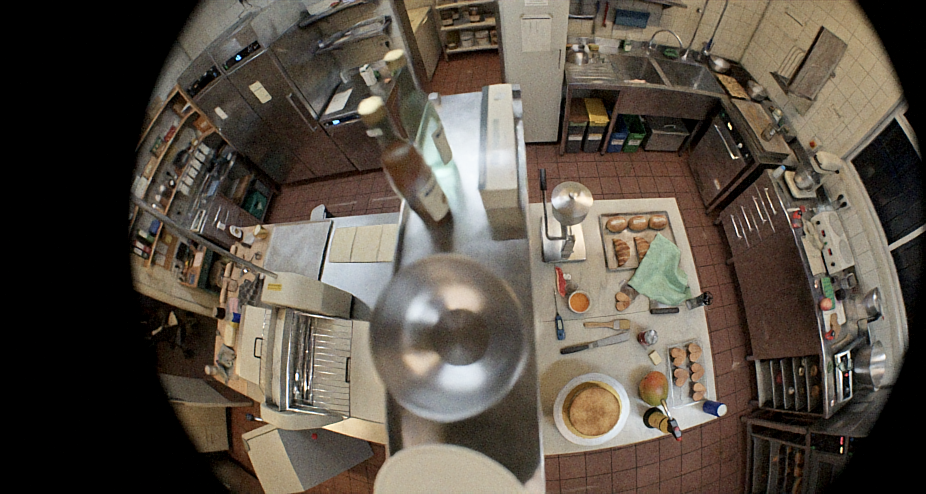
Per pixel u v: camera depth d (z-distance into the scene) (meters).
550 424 0.921
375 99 0.278
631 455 1.468
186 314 1.703
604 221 1.317
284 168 2.239
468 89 3.189
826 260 1.124
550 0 1.341
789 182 1.384
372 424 0.895
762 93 1.827
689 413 0.894
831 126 1.153
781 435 1.064
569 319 1.118
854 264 0.989
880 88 0.600
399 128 2.087
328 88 1.887
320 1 1.314
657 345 1.046
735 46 1.895
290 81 1.395
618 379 0.993
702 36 1.886
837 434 0.545
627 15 1.765
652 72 2.023
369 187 2.548
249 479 0.913
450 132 0.650
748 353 1.724
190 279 1.278
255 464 0.678
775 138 1.552
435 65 3.419
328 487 1.235
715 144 2.042
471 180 0.581
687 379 0.966
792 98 1.304
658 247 1.190
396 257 0.488
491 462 0.263
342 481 1.292
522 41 1.622
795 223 1.268
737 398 1.564
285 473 0.709
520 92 0.688
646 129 2.510
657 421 0.812
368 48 1.913
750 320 1.677
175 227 0.347
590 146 2.566
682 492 1.256
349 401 0.786
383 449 1.484
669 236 1.272
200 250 1.410
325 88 1.844
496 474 0.257
